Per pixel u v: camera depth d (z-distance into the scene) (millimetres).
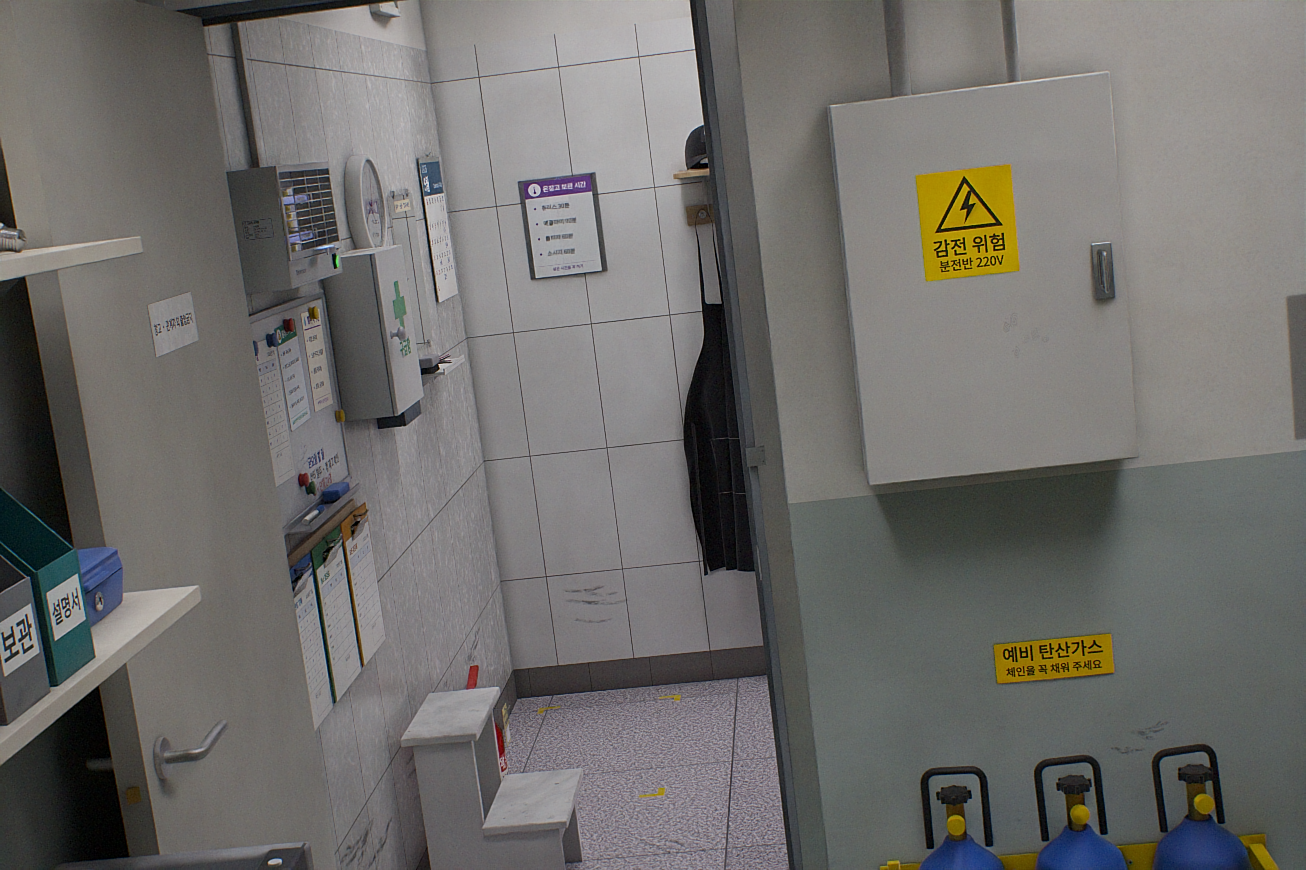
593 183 5448
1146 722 3030
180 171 2707
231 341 2884
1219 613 2988
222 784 2558
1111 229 2773
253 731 2748
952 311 2813
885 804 3089
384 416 3969
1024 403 2830
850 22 2865
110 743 2237
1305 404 2918
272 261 3337
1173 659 3007
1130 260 2898
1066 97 2744
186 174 2737
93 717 2471
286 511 3437
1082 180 2764
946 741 3061
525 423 5594
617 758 5074
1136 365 2927
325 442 3766
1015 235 2785
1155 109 2854
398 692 4205
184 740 2410
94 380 2222
